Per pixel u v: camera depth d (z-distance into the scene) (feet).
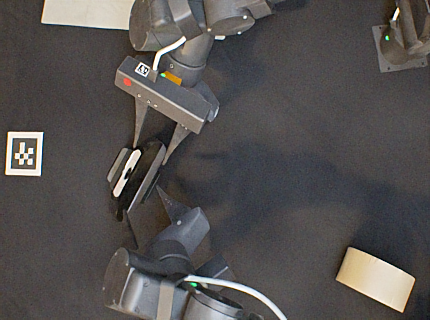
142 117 2.370
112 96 2.852
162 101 2.009
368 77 2.844
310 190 2.780
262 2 1.737
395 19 2.547
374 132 2.809
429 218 2.752
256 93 2.842
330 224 2.758
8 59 2.887
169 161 2.808
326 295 2.717
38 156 2.821
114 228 2.772
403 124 2.812
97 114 2.842
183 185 2.793
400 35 2.567
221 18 1.769
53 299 2.733
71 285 2.741
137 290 1.541
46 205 2.791
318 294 2.718
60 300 2.732
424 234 2.743
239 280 2.733
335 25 2.879
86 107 2.847
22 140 2.832
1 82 2.873
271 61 2.861
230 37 2.879
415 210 2.759
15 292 2.739
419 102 2.825
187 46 2.028
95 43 2.887
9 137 2.835
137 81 1.995
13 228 2.779
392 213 2.759
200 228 2.016
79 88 2.860
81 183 2.801
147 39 1.874
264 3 1.742
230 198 2.781
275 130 2.818
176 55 2.066
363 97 2.832
